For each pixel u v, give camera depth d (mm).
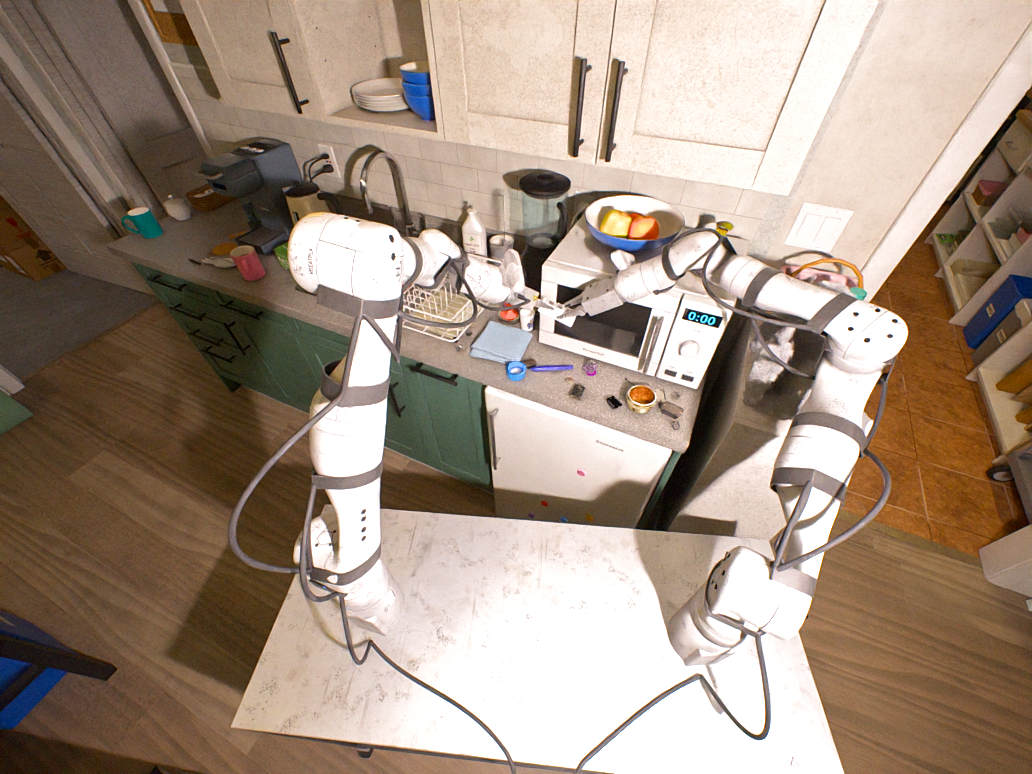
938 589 1656
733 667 769
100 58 2221
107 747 1370
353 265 428
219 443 2169
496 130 997
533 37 848
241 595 1673
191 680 1487
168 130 2571
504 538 936
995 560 1665
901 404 2284
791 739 701
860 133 971
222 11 1106
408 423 1692
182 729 1397
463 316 1365
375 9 1205
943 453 2073
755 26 704
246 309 1649
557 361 1220
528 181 1191
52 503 1954
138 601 1664
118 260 2906
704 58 758
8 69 2051
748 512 1112
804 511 583
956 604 1620
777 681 755
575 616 829
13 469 2080
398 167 1455
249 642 1563
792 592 541
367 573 617
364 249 426
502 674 766
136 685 1480
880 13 842
